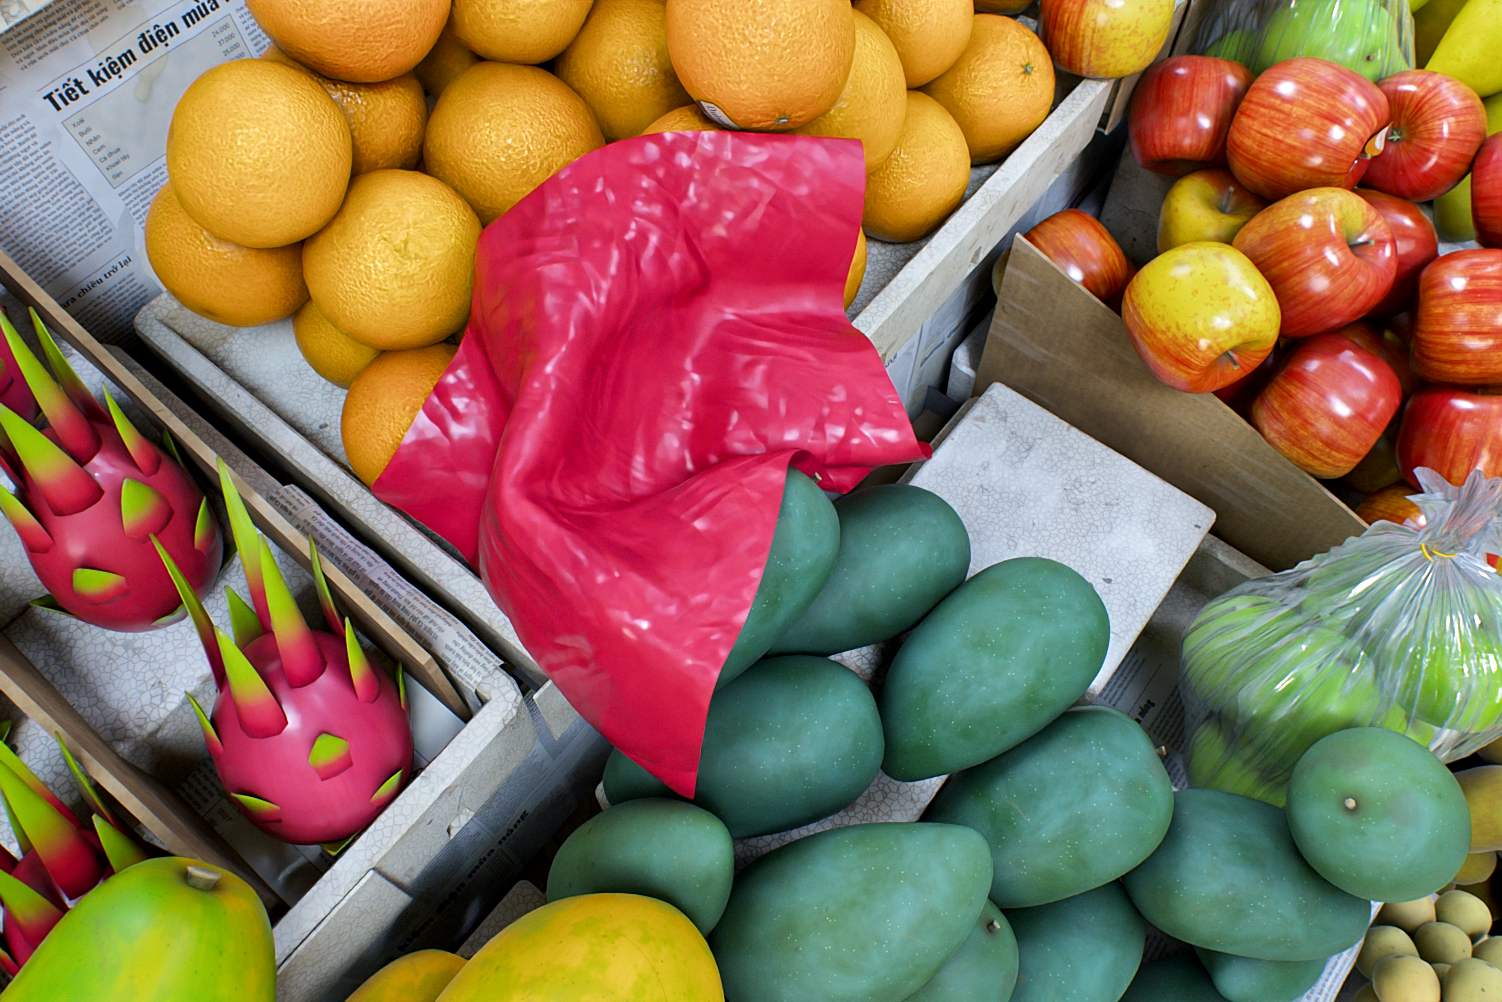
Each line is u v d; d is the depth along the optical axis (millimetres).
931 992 494
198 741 526
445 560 546
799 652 552
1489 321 642
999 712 520
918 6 611
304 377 661
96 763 432
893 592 547
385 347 554
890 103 582
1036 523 724
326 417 646
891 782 565
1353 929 546
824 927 451
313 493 616
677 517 481
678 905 448
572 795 737
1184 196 735
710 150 523
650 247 508
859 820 556
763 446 538
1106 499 733
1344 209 643
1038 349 772
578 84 587
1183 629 799
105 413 456
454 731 547
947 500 734
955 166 646
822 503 502
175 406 595
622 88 579
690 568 456
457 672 515
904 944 447
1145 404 740
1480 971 589
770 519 478
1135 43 677
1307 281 642
